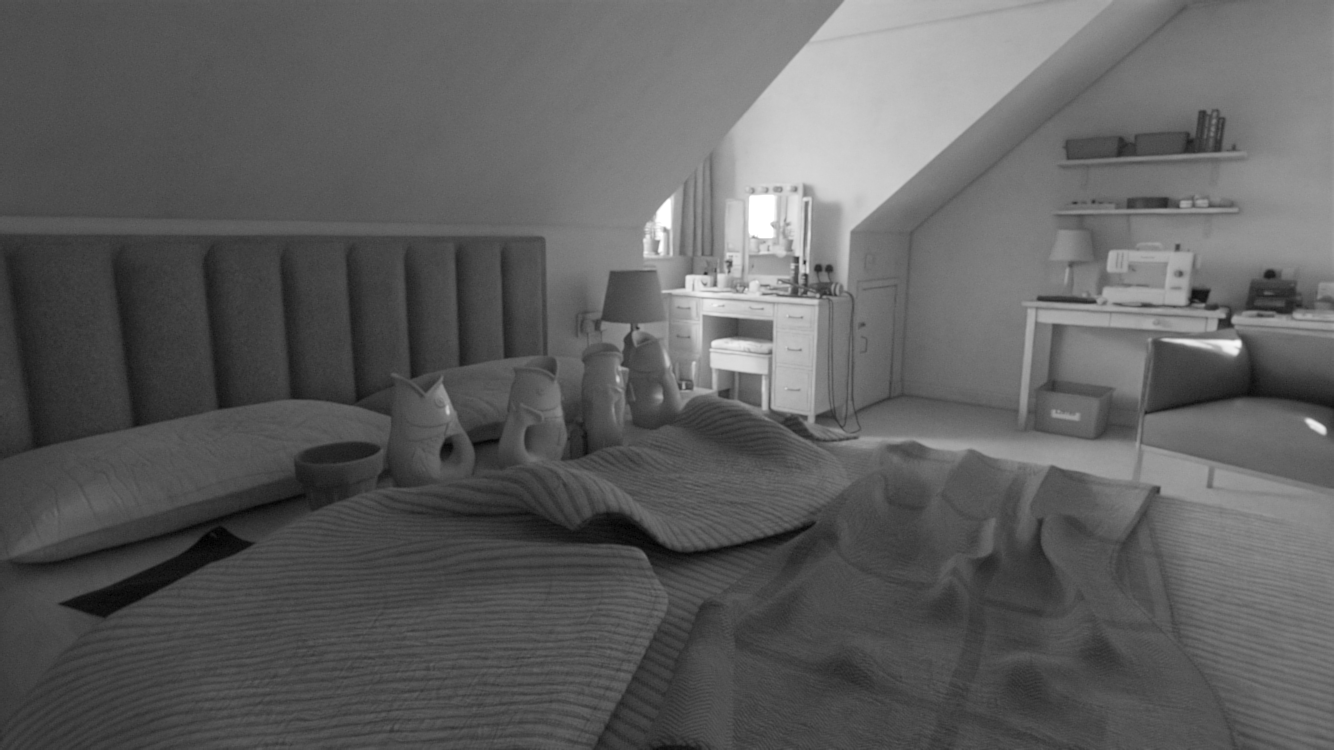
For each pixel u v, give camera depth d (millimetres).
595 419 1663
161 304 1579
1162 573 1040
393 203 1993
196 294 1633
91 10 1194
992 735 696
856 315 4502
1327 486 2428
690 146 2541
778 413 1645
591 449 1690
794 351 4152
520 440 1471
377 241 1970
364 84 1602
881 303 4799
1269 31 3749
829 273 4421
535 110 1964
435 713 686
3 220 1429
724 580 1028
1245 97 3842
